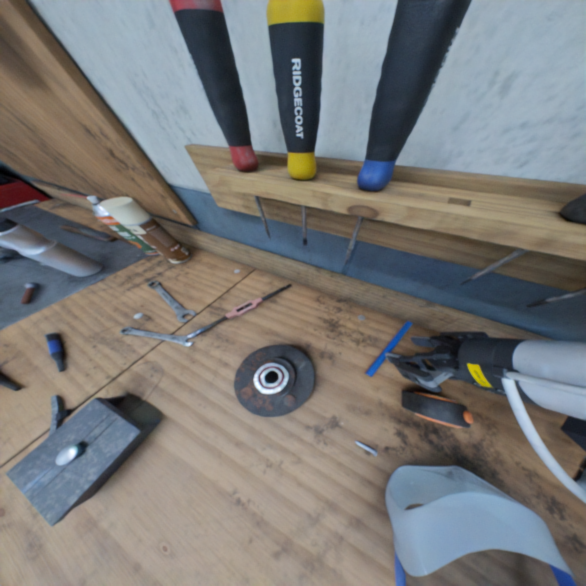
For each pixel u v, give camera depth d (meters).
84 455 0.214
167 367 0.317
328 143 0.168
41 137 0.372
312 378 0.275
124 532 0.199
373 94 0.129
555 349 0.130
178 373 0.310
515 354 0.145
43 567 0.186
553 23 0.084
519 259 0.167
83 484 0.198
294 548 0.190
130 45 0.169
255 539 0.195
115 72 0.198
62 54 0.198
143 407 0.277
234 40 0.136
